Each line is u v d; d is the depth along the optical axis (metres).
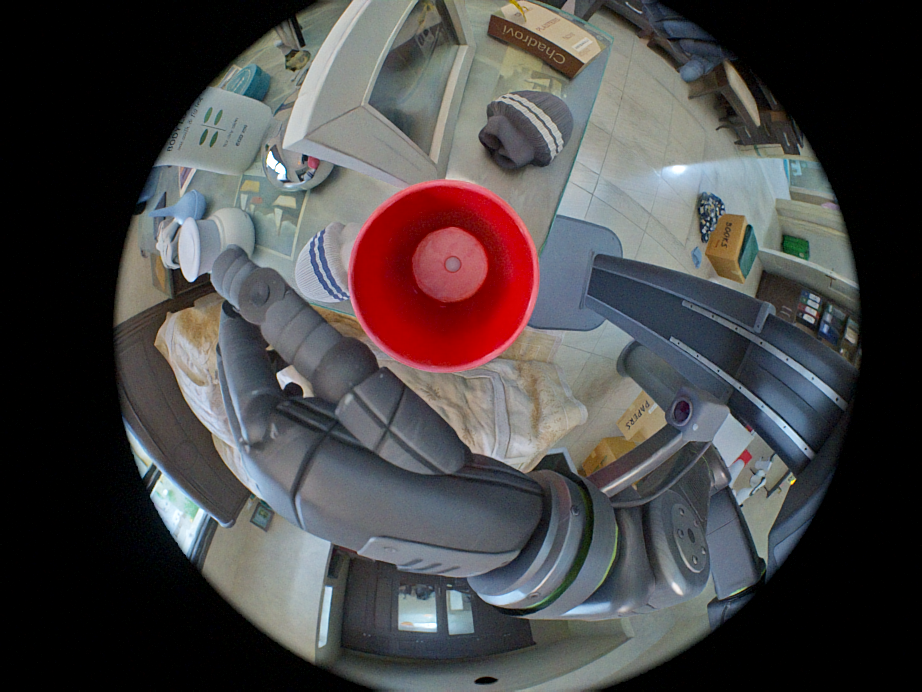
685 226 0.925
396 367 0.750
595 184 0.818
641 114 0.610
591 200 0.854
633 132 0.674
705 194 0.758
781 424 0.102
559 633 1.362
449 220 0.154
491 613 1.683
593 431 1.590
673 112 0.561
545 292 0.772
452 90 0.101
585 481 0.062
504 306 0.146
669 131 0.640
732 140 0.545
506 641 1.104
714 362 0.270
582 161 0.765
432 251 0.179
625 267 0.550
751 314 0.188
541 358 1.191
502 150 0.126
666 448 0.056
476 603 1.855
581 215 0.885
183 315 0.280
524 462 0.748
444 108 0.109
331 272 0.134
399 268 0.160
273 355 0.068
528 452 0.734
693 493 0.084
